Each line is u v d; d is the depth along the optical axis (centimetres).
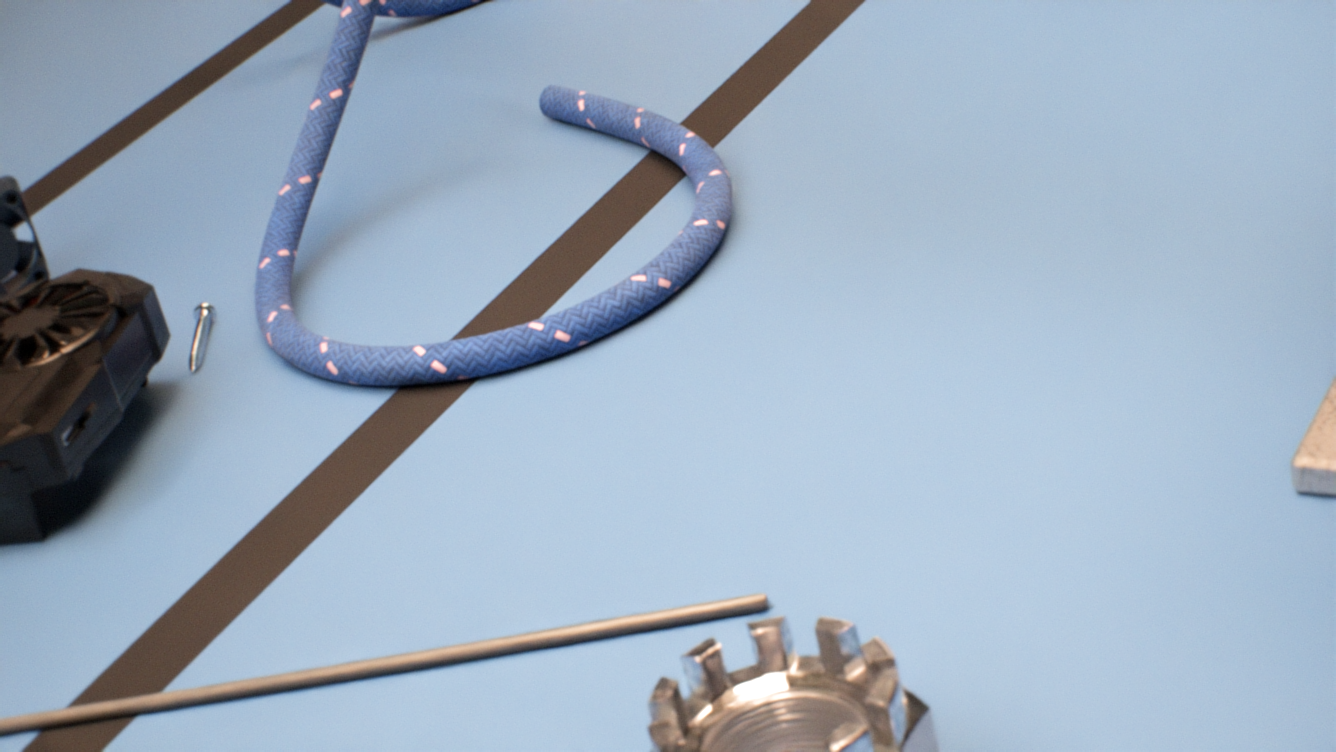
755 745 43.9
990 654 46.8
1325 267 56.9
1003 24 74.2
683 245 63.2
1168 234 60.1
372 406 61.4
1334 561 46.8
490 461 57.6
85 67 90.6
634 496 54.8
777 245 64.3
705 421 57.0
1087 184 63.5
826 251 63.3
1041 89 69.4
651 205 68.2
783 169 68.4
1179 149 64.1
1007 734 44.5
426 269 67.8
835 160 68.2
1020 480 51.9
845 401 56.4
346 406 61.7
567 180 71.0
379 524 56.2
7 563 58.4
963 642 47.3
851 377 57.3
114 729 51.0
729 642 49.1
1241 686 44.2
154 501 59.5
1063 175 64.2
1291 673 44.2
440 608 52.5
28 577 57.6
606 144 72.7
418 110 78.6
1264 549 47.7
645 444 56.7
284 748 49.1
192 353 65.6
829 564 50.7
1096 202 62.4
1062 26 73.1
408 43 84.5
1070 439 52.9
